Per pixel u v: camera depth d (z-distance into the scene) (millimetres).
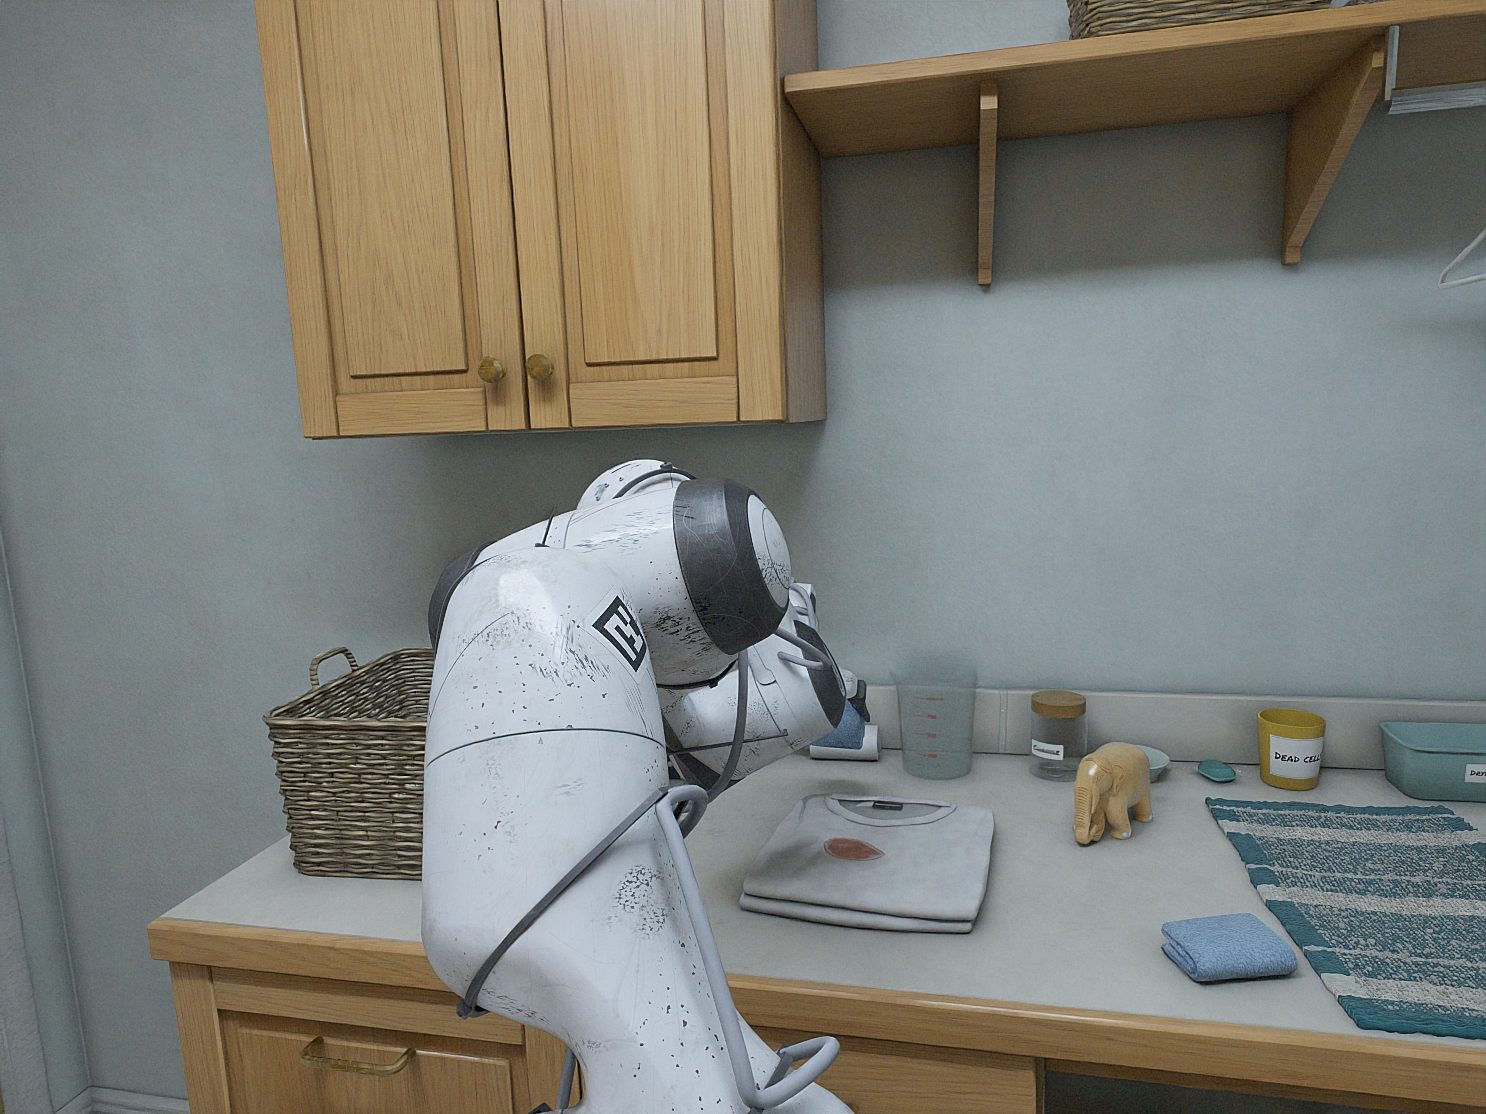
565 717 399
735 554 502
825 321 1403
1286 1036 782
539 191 1128
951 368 1374
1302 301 1261
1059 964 894
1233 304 1280
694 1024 361
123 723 1817
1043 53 1013
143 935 1892
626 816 392
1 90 1650
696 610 505
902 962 907
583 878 371
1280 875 1034
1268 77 1087
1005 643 1421
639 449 1499
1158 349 1309
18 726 1841
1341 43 989
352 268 1200
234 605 1717
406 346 1201
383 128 1161
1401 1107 795
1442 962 867
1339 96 1061
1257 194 1253
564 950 356
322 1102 1029
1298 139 1192
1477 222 1204
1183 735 1366
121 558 1755
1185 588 1352
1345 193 1231
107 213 1643
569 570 443
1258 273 1267
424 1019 979
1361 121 1040
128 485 1725
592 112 1101
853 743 1202
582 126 1106
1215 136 1253
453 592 459
